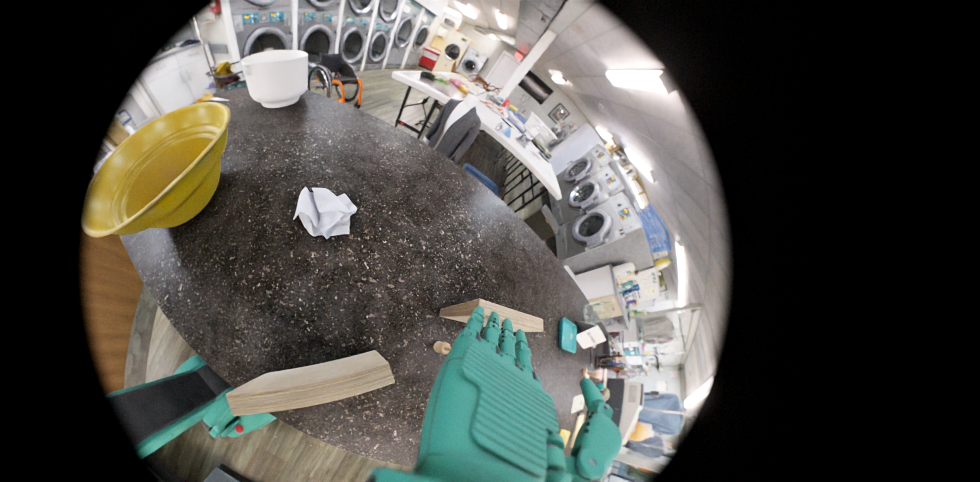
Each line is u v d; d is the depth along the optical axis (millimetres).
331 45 1501
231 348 172
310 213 234
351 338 245
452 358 89
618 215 1131
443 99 966
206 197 185
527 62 1311
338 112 402
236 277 205
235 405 90
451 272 343
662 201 1330
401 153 414
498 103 1616
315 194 241
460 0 1389
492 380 70
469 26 2787
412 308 293
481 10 1484
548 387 346
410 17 1813
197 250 184
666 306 2182
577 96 2279
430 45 3677
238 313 192
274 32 758
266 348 194
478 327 136
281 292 228
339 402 205
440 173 437
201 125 156
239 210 233
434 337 289
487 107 1316
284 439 657
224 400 268
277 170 282
